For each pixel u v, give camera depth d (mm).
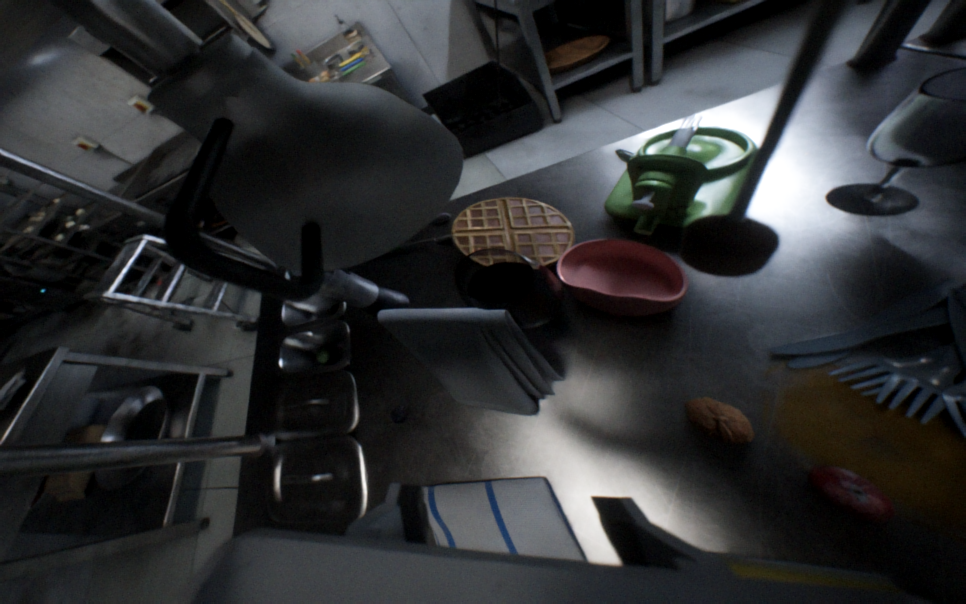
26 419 1045
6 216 2032
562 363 422
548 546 321
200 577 104
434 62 2069
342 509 434
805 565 257
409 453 442
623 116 1548
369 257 180
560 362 424
